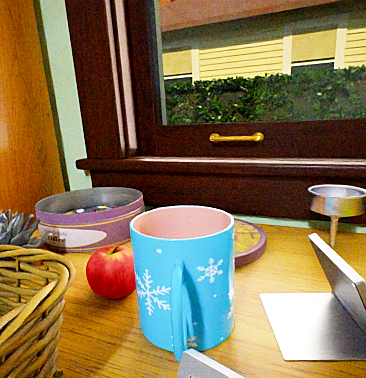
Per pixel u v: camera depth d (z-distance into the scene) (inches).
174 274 8.66
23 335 7.33
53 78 28.15
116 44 24.78
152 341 11.14
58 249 19.53
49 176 28.36
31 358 7.92
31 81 25.91
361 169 18.92
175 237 13.34
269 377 9.59
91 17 23.96
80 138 28.87
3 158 24.08
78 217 18.67
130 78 26.50
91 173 28.64
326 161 20.51
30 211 26.72
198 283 9.93
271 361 10.21
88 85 25.85
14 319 6.90
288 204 22.10
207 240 9.63
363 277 14.99
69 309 13.56
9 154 24.53
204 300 10.18
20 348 7.40
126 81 25.99
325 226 22.19
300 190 21.49
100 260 13.51
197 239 9.51
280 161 21.42
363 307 9.61
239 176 22.98
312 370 9.78
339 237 19.77
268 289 14.36
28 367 7.86
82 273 16.70
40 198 27.60
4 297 11.01
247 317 12.46
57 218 18.87
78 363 10.51
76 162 28.00
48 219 19.22
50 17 26.44
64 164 30.61
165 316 10.40
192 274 9.80
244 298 13.75
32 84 26.02
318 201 17.08
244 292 14.21
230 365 10.12
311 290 14.11
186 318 10.23
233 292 11.33
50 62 27.78
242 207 23.58
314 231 20.94
